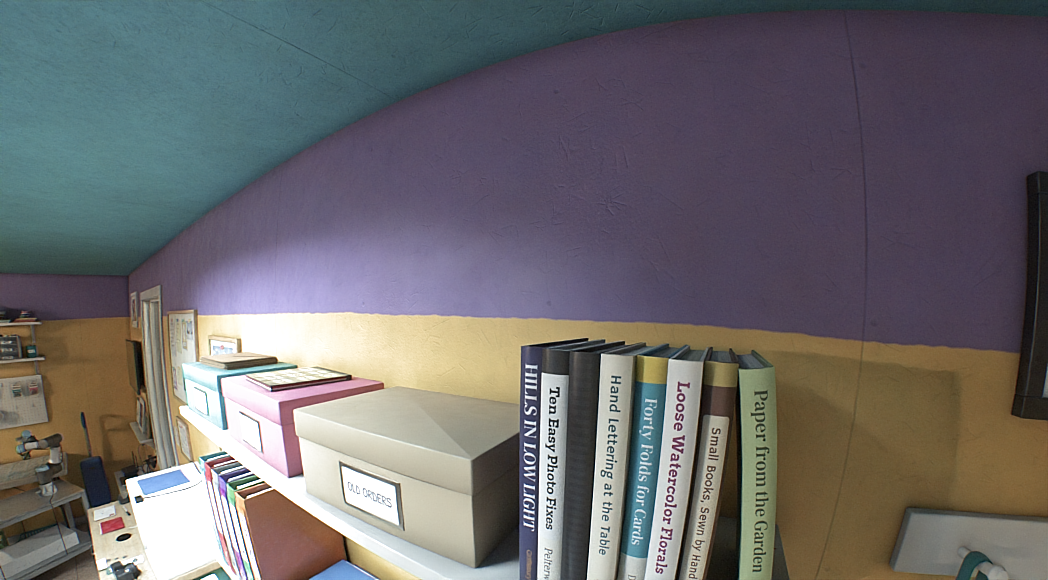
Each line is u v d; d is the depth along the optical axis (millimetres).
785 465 393
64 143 428
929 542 303
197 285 1187
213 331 1108
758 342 397
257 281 888
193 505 1106
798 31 323
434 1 356
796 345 378
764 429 206
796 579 392
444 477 322
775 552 343
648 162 427
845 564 364
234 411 548
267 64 415
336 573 704
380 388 613
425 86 554
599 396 253
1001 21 212
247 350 954
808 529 384
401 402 488
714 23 364
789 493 393
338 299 706
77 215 811
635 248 447
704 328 422
